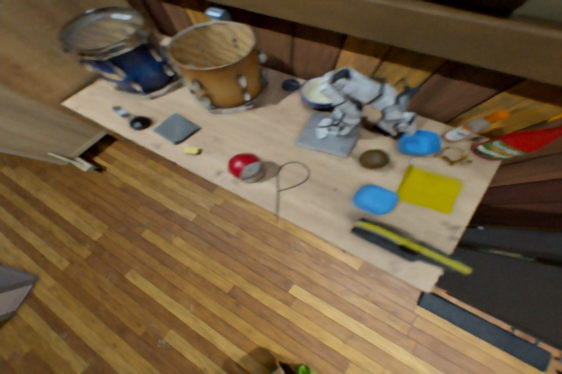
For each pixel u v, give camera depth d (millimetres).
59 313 1154
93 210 1384
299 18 427
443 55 362
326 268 1133
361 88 325
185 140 585
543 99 381
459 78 418
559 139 437
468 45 331
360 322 1026
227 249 1215
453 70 409
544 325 619
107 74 561
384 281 1086
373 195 436
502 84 390
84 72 686
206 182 1397
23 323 1148
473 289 865
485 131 507
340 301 1067
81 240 1309
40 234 1348
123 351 1059
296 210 480
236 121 596
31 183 1510
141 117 607
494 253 576
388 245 388
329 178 505
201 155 561
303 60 575
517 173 590
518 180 616
